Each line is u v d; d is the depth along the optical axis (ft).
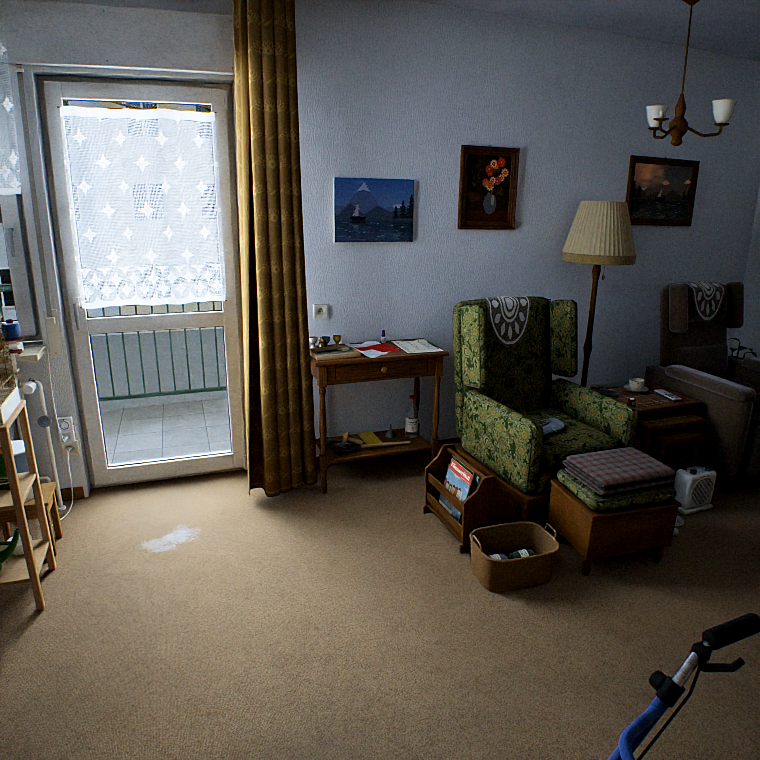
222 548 8.654
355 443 10.604
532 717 5.781
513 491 9.038
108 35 8.110
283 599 7.551
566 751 5.388
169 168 8.990
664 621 7.165
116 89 8.593
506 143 10.883
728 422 9.925
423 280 11.096
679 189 12.568
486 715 5.808
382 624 7.123
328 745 5.448
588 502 7.806
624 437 9.406
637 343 13.396
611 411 9.570
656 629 7.026
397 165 10.294
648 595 7.669
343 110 9.708
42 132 8.579
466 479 8.910
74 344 9.418
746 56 12.052
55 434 9.578
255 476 10.174
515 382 10.748
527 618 7.245
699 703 5.905
